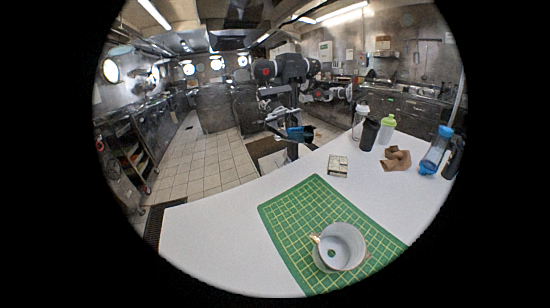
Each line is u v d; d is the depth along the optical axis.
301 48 3.227
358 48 1.869
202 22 1.889
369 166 0.473
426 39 0.877
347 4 1.559
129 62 1.475
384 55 1.277
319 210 0.332
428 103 0.805
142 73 1.847
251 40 3.009
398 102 1.108
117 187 0.460
